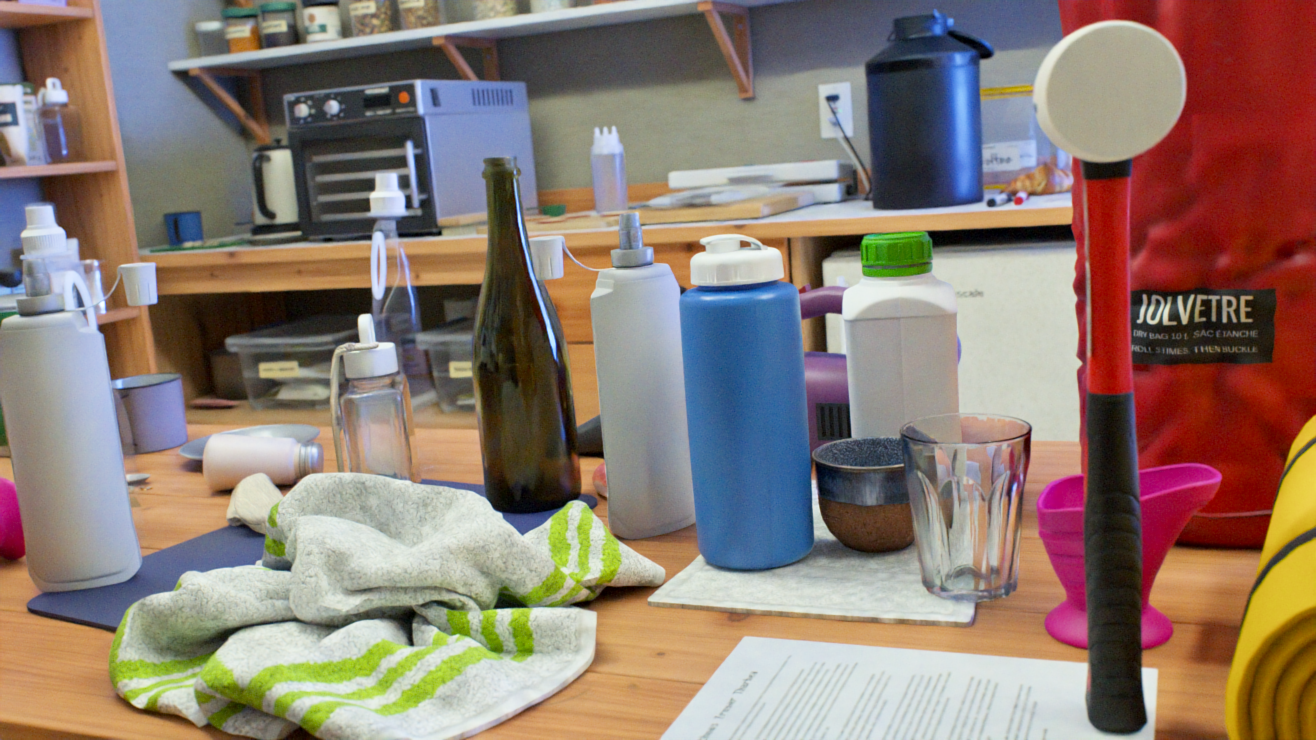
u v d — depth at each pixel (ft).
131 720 2.412
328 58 10.603
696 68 9.468
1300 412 2.768
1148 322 2.804
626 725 2.220
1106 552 1.989
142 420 4.760
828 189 8.478
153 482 4.317
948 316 3.085
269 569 2.873
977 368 7.183
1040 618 2.537
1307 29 2.585
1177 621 2.469
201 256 9.086
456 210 8.681
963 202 7.300
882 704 2.213
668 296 3.204
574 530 2.888
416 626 2.579
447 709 2.288
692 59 9.466
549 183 10.147
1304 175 2.625
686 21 9.427
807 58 9.121
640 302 3.153
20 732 2.451
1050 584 2.714
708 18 8.666
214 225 10.925
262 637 2.523
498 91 9.191
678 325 3.249
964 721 2.126
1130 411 1.957
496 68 10.071
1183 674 2.238
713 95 9.457
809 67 9.128
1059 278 6.908
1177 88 1.742
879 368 3.136
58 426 3.086
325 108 8.529
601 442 4.103
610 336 3.161
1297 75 2.604
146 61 10.236
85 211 9.176
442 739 2.193
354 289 11.115
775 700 2.264
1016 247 7.170
